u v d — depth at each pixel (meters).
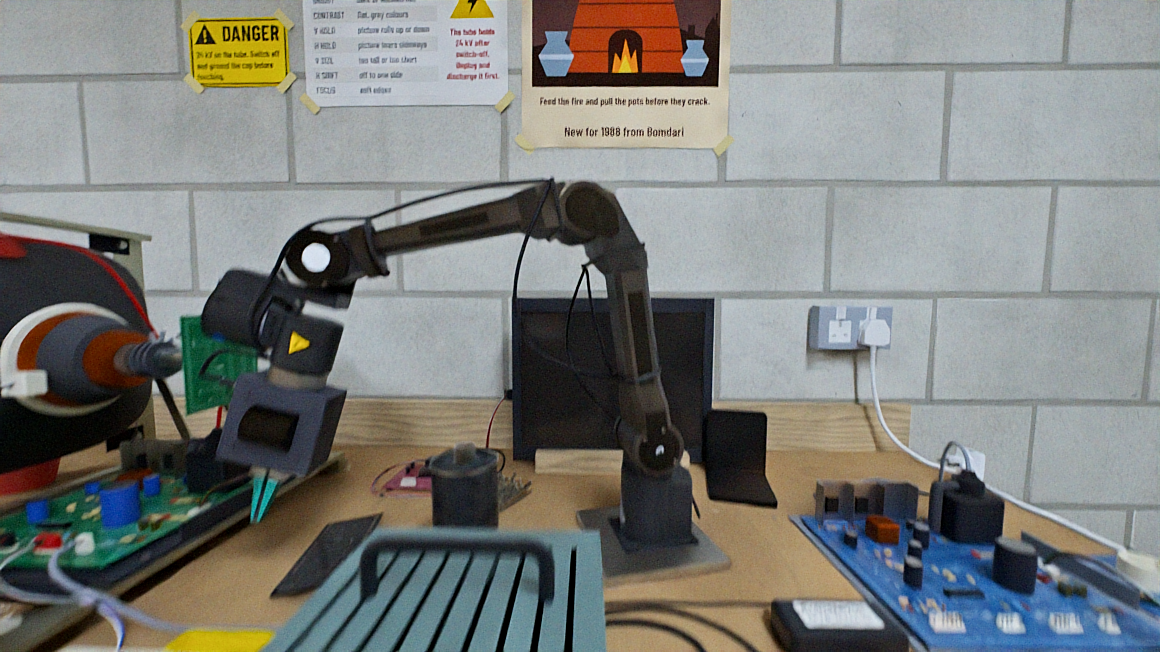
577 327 0.748
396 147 0.843
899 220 0.828
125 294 0.606
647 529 0.489
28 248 0.533
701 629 0.380
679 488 0.500
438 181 0.846
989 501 0.490
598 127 0.828
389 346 0.875
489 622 0.228
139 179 0.862
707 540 0.505
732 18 0.808
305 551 0.489
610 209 0.439
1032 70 0.802
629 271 0.466
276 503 0.621
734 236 0.839
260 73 0.837
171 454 0.607
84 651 0.288
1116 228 0.818
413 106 0.836
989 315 0.837
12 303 0.457
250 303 0.387
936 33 0.799
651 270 0.848
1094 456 0.853
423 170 0.845
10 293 0.462
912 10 0.797
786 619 0.354
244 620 0.389
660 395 0.477
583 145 0.831
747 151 0.826
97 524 0.475
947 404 0.855
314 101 0.839
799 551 0.502
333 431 0.443
